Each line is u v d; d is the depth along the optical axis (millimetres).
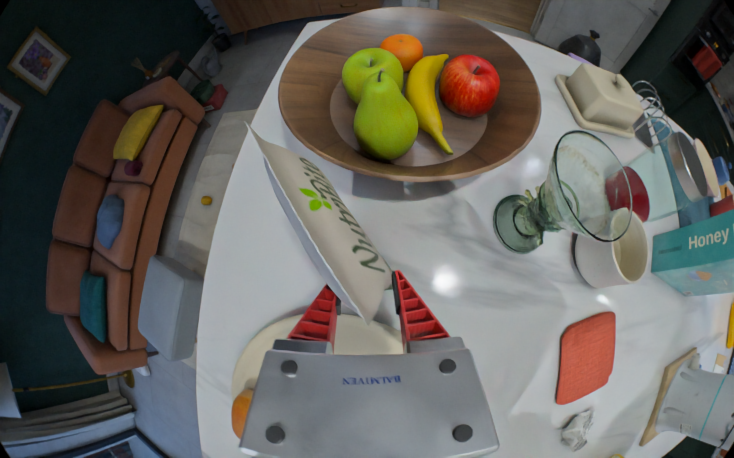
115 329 806
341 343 217
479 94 206
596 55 911
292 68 236
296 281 247
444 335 105
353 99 256
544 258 219
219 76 1696
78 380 684
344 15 1686
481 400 58
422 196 252
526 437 169
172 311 842
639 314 174
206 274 263
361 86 226
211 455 200
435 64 245
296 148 285
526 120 192
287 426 52
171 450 955
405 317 116
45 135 480
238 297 251
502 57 221
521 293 215
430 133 241
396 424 54
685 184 84
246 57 1704
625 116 199
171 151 1185
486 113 255
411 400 61
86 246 905
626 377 155
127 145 916
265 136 297
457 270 230
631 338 170
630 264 161
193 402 1062
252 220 270
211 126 1526
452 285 227
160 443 973
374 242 247
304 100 247
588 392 161
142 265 1064
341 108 280
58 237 665
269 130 299
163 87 950
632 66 883
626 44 767
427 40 272
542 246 222
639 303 178
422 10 239
